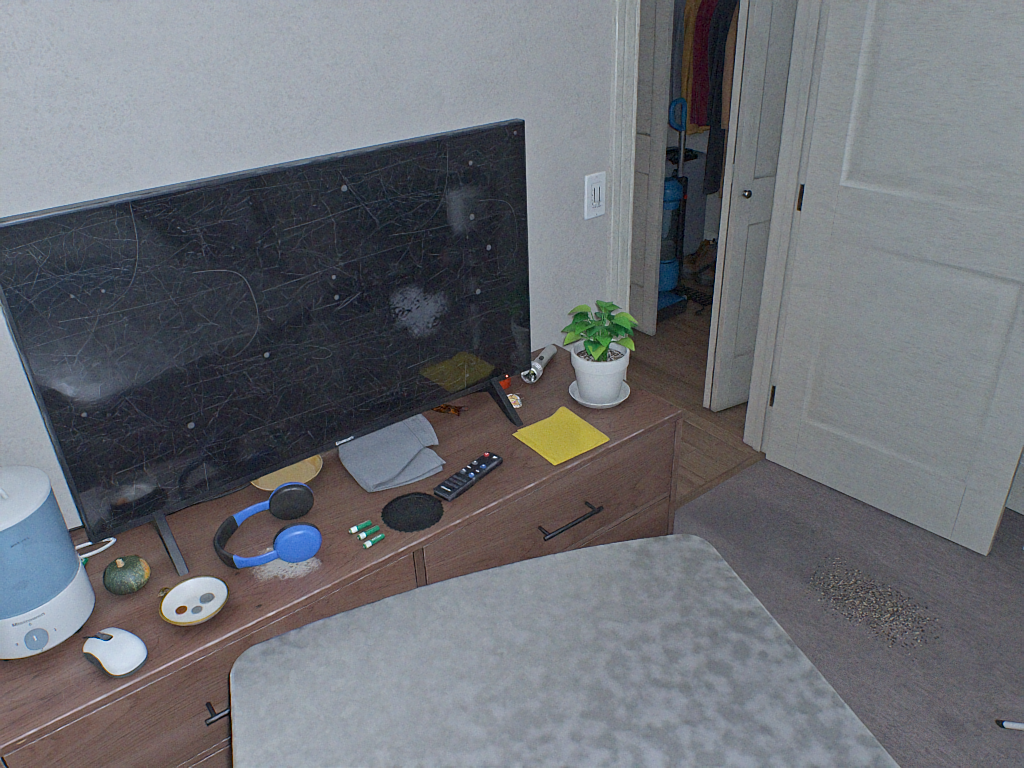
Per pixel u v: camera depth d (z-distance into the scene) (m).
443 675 1.028
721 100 3.902
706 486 2.947
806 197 2.558
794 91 2.520
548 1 1.729
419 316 1.597
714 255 4.785
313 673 1.038
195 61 1.346
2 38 1.173
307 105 1.492
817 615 2.377
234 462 1.465
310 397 1.513
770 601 2.434
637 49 1.921
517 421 1.759
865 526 2.721
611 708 0.974
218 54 1.364
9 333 1.326
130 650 1.189
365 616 1.124
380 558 1.395
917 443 2.585
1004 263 2.199
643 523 1.871
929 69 2.163
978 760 1.941
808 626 2.341
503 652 1.058
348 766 0.918
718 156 4.042
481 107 1.726
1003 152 2.105
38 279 1.154
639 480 1.794
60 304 1.185
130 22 1.266
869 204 2.417
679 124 3.953
